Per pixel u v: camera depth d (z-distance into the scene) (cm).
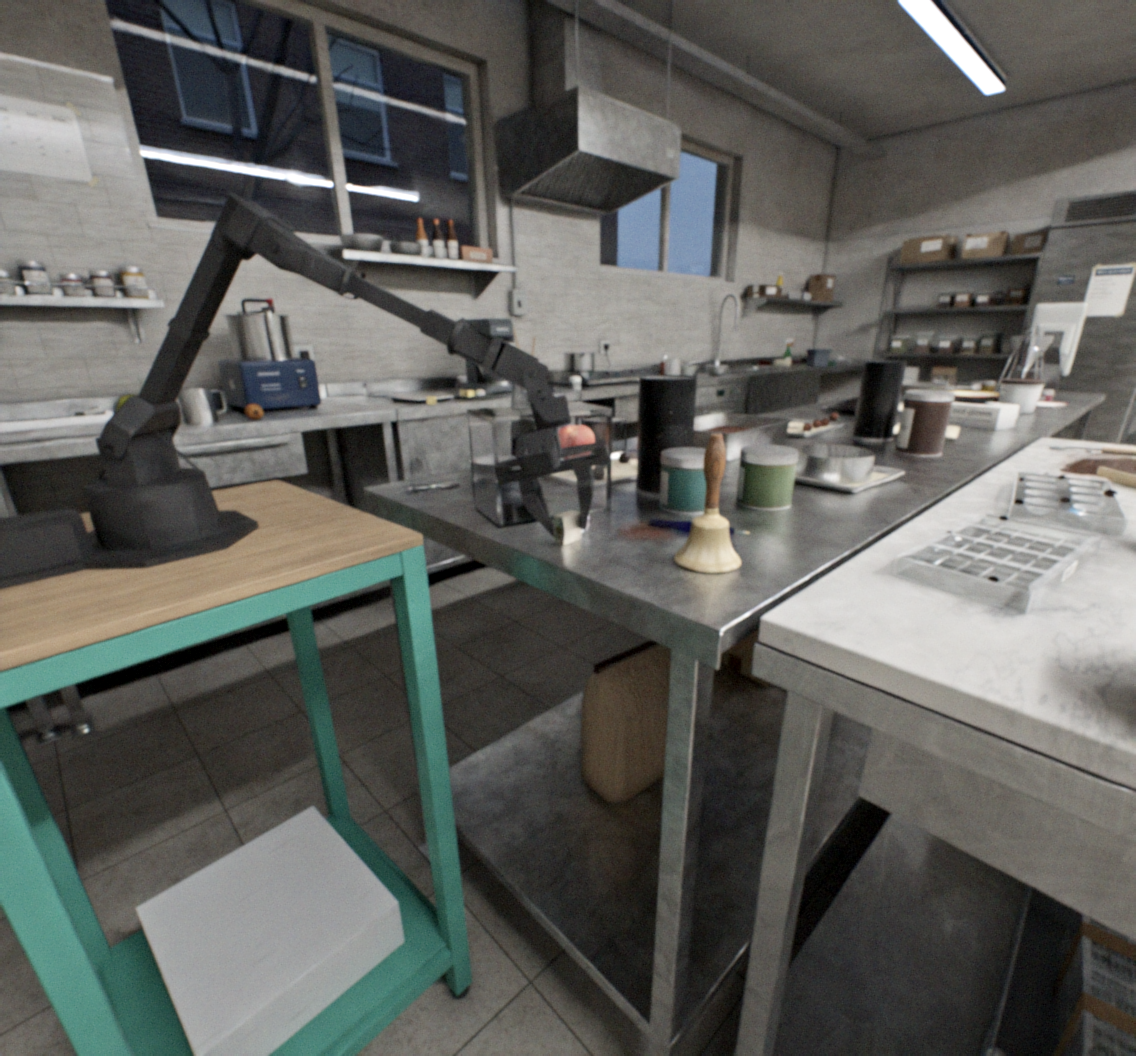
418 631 80.3
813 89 409.8
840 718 154.0
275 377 213.9
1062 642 52.9
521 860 113.1
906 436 134.6
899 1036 84.3
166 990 95.9
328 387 269.2
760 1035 77.8
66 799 155.7
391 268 277.7
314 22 239.9
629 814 123.7
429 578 295.4
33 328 198.7
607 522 87.7
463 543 86.8
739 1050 81.8
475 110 296.2
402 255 251.8
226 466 189.5
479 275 304.1
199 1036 80.7
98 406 214.1
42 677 51.0
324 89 248.3
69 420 182.9
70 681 52.6
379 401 251.8
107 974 98.4
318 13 240.0
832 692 54.2
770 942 72.0
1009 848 55.6
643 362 419.9
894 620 57.2
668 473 91.3
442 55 278.3
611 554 74.9
